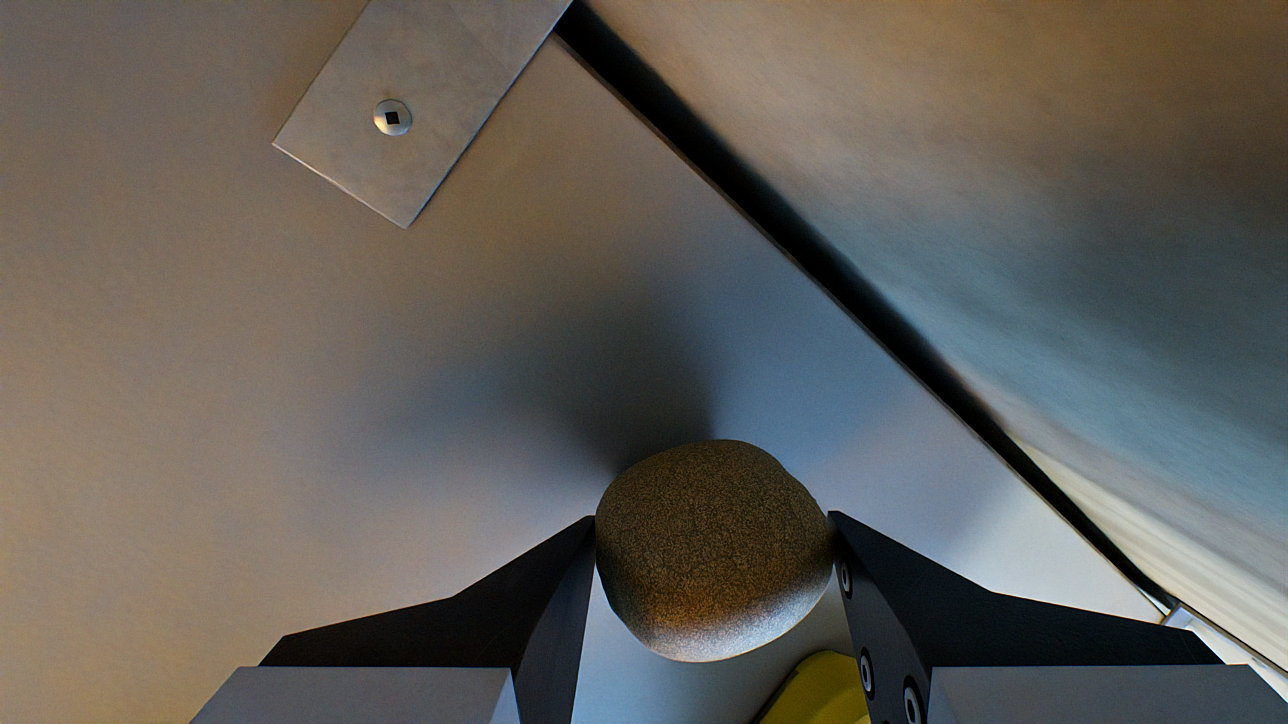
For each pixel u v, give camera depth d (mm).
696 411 148
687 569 109
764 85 95
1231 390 79
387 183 103
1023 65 53
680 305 136
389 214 105
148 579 115
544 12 102
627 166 120
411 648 84
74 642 114
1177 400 93
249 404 110
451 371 122
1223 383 78
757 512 116
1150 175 54
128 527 110
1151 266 66
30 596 108
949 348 167
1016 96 57
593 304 128
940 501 199
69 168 89
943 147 74
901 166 87
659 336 137
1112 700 68
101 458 104
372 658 83
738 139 129
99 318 97
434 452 127
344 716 71
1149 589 363
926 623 84
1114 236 66
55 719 118
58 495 104
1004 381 157
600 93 113
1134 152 53
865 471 179
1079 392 123
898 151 84
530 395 130
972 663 76
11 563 105
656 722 187
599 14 117
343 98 96
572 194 118
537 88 109
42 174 88
